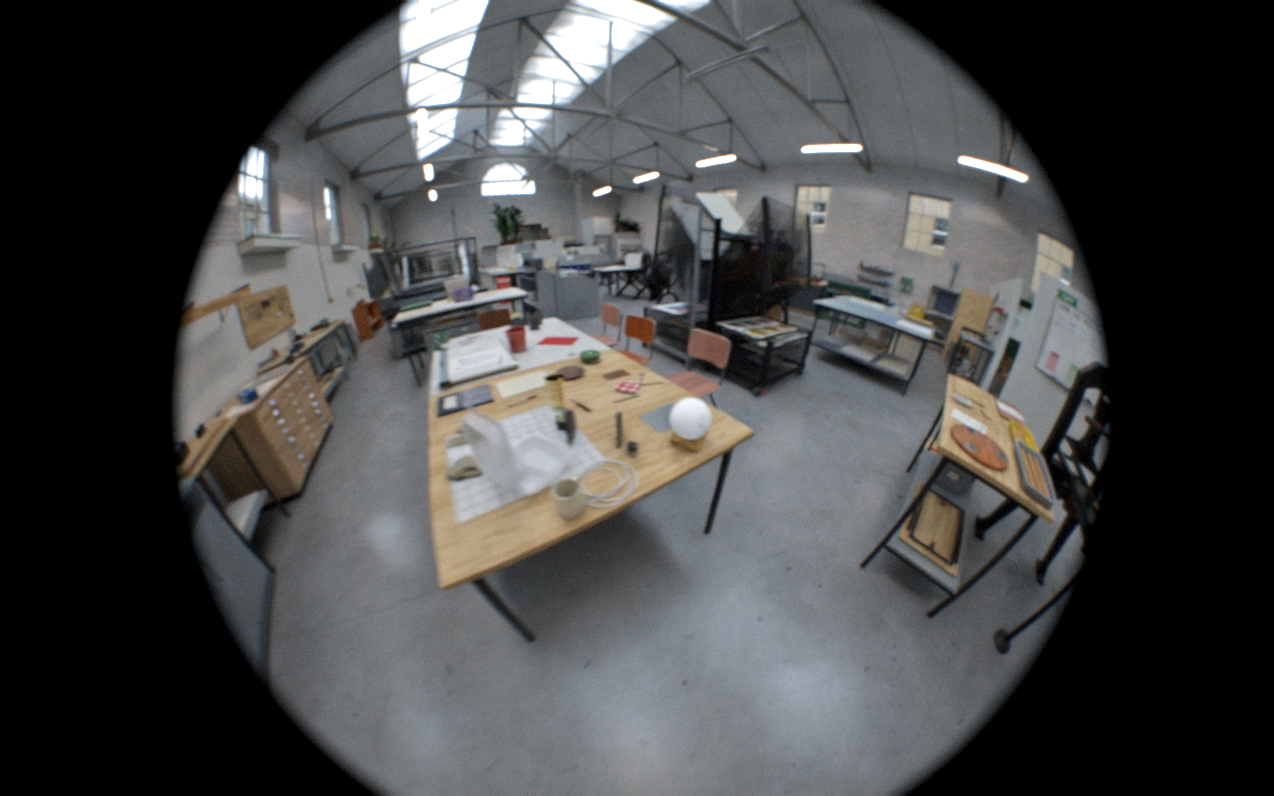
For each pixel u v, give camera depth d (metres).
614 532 1.547
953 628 0.789
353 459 1.901
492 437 1.088
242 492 1.008
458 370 1.577
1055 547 0.628
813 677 0.829
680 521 1.616
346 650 0.723
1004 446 0.763
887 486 1.756
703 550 1.445
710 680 0.886
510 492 0.847
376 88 2.220
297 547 1.081
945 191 4.052
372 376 3.443
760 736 0.660
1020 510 1.243
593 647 1.012
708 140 7.932
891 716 0.566
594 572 1.331
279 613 0.673
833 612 1.070
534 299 6.007
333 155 3.064
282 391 1.421
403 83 2.663
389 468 1.863
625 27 3.659
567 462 0.978
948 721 0.396
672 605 1.187
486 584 0.723
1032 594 0.648
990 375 2.660
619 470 0.951
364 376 3.458
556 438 1.094
